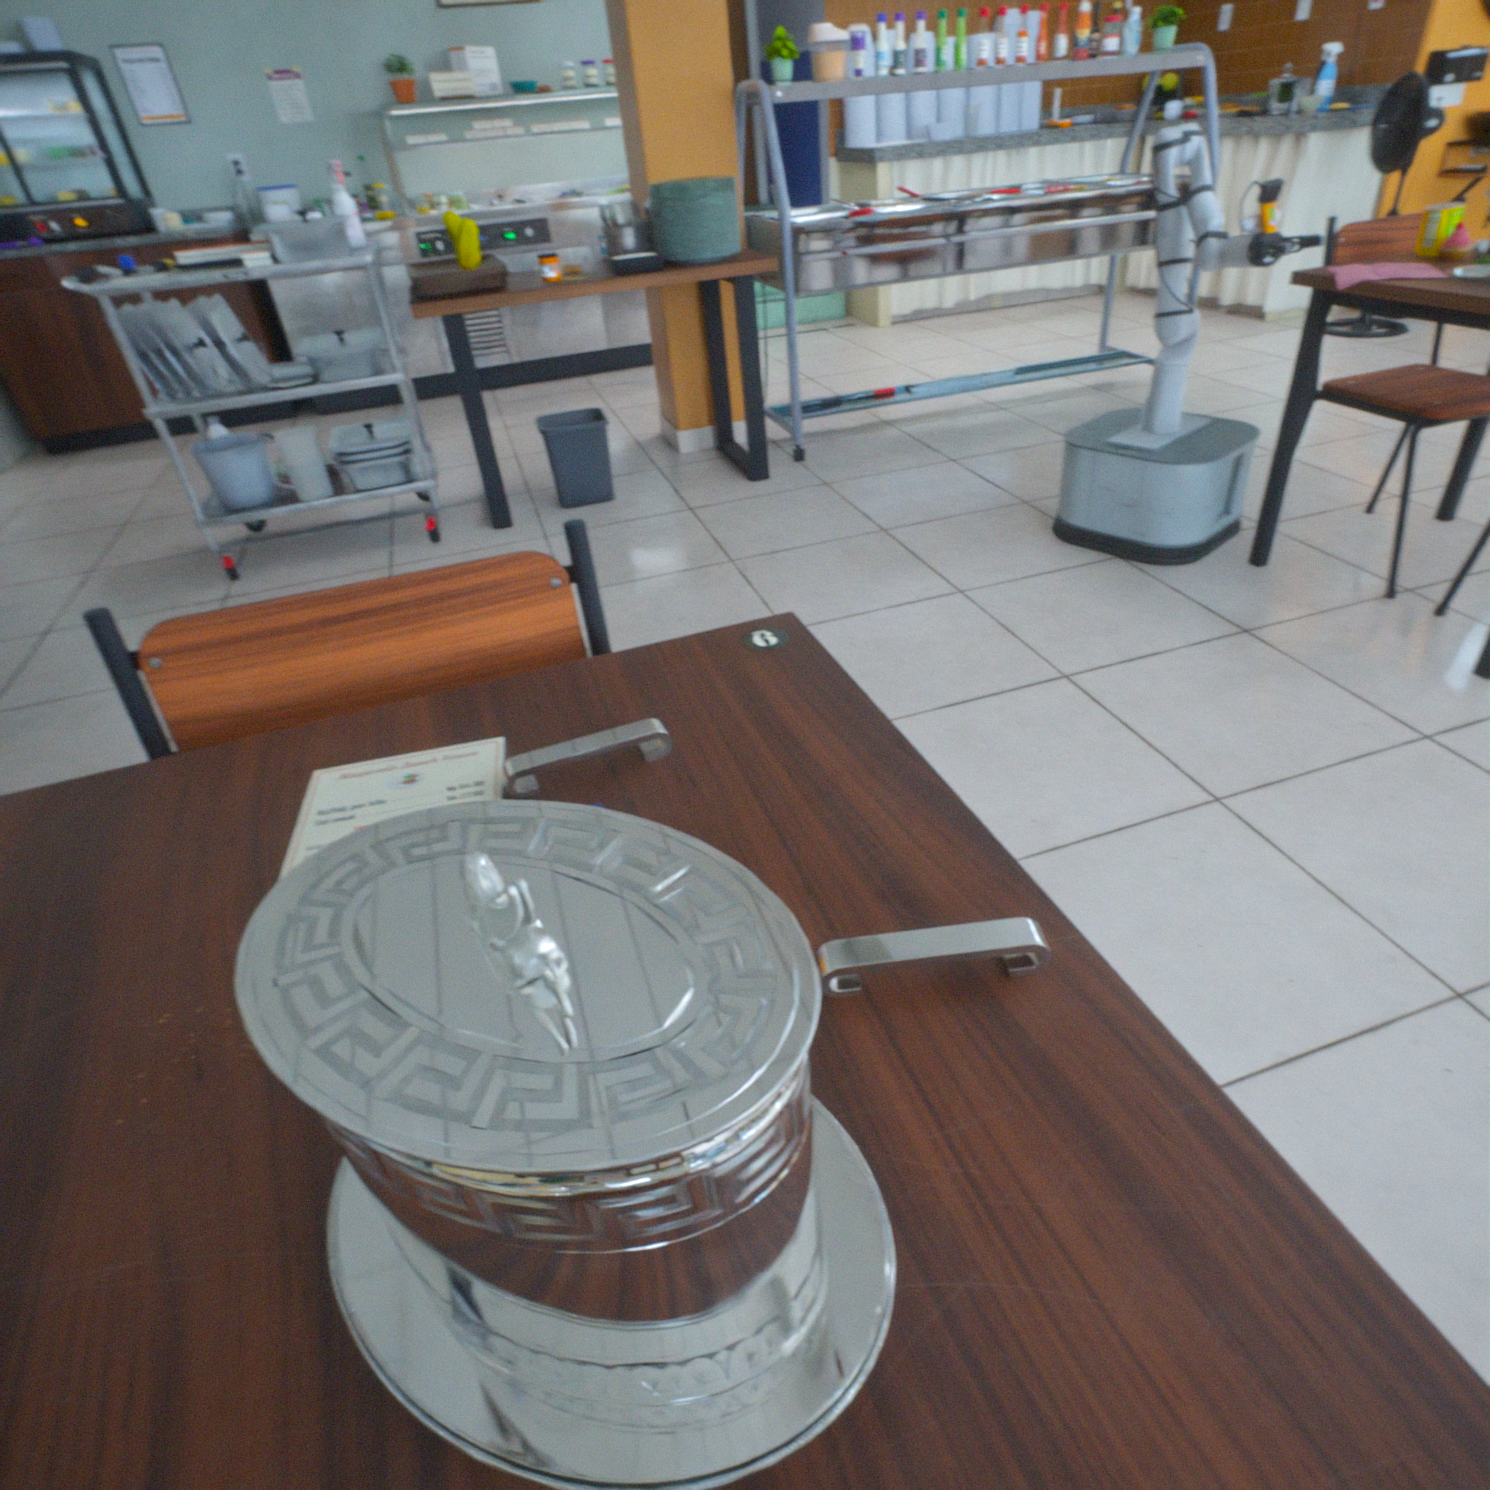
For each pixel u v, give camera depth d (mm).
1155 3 5775
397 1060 269
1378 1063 1293
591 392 4888
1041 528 2939
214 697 857
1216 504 2604
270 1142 463
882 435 3873
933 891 575
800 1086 282
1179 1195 407
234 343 2853
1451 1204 1128
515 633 916
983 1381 354
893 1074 469
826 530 3054
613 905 315
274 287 4511
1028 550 2807
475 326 4877
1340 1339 357
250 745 777
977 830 619
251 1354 381
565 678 830
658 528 3183
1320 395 2459
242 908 609
